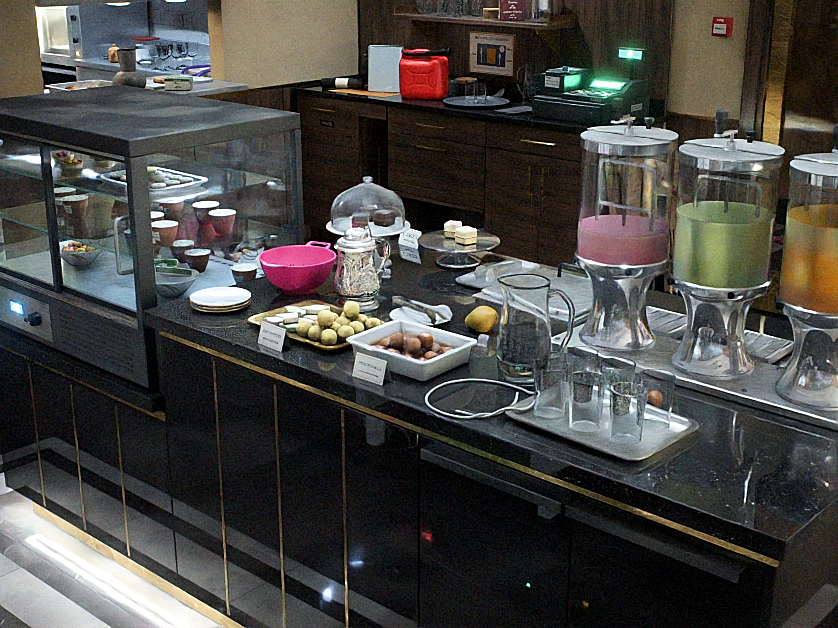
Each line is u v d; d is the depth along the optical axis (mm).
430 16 6314
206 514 2988
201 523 3014
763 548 1868
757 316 2873
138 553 3271
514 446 2179
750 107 5474
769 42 5360
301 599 2797
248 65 6488
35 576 3419
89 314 3122
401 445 2426
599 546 2130
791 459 2115
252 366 2705
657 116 5759
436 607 2474
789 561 1928
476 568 2363
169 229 3088
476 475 2257
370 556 2582
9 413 3601
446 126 6033
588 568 2161
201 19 8042
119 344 3054
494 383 2457
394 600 2562
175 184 3082
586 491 2118
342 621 2708
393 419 2422
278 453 2717
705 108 5653
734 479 2039
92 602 3290
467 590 2396
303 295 3026
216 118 3109
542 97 5650
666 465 2091
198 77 6418
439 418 2295
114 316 3042
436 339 2622
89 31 8065
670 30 5638
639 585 2089
